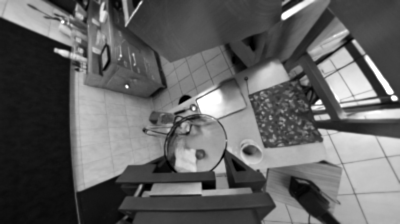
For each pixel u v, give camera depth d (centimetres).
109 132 114.9
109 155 106.8
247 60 65.7
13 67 65.5
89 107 105.4
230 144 51.1
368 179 64.1
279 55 48.5
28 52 74.4
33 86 72.4
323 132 78.9
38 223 54.7
